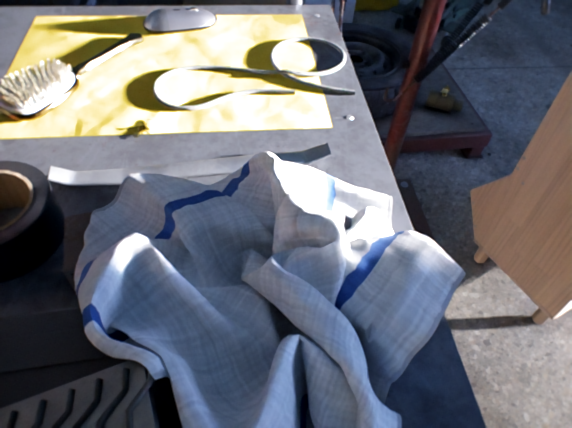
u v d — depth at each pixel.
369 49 1.772
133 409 0.232
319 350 0.282
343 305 0.321
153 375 0.244
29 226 0.389
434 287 0.328
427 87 1.826
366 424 0.271
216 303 0.324
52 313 0.318
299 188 0.421
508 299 1.355
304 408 0.311
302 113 0.585
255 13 0.756
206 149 0.533
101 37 0.685
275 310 0.342
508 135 1.862
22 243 0.390
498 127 1.894
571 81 0.959
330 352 0.281
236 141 0.545
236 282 0.390
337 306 0.324
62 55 0.648
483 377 1.196
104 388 0.244
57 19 0.714
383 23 2.440
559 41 2.395
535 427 1.120
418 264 0.331
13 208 0.462
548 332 1.290
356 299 0.319
